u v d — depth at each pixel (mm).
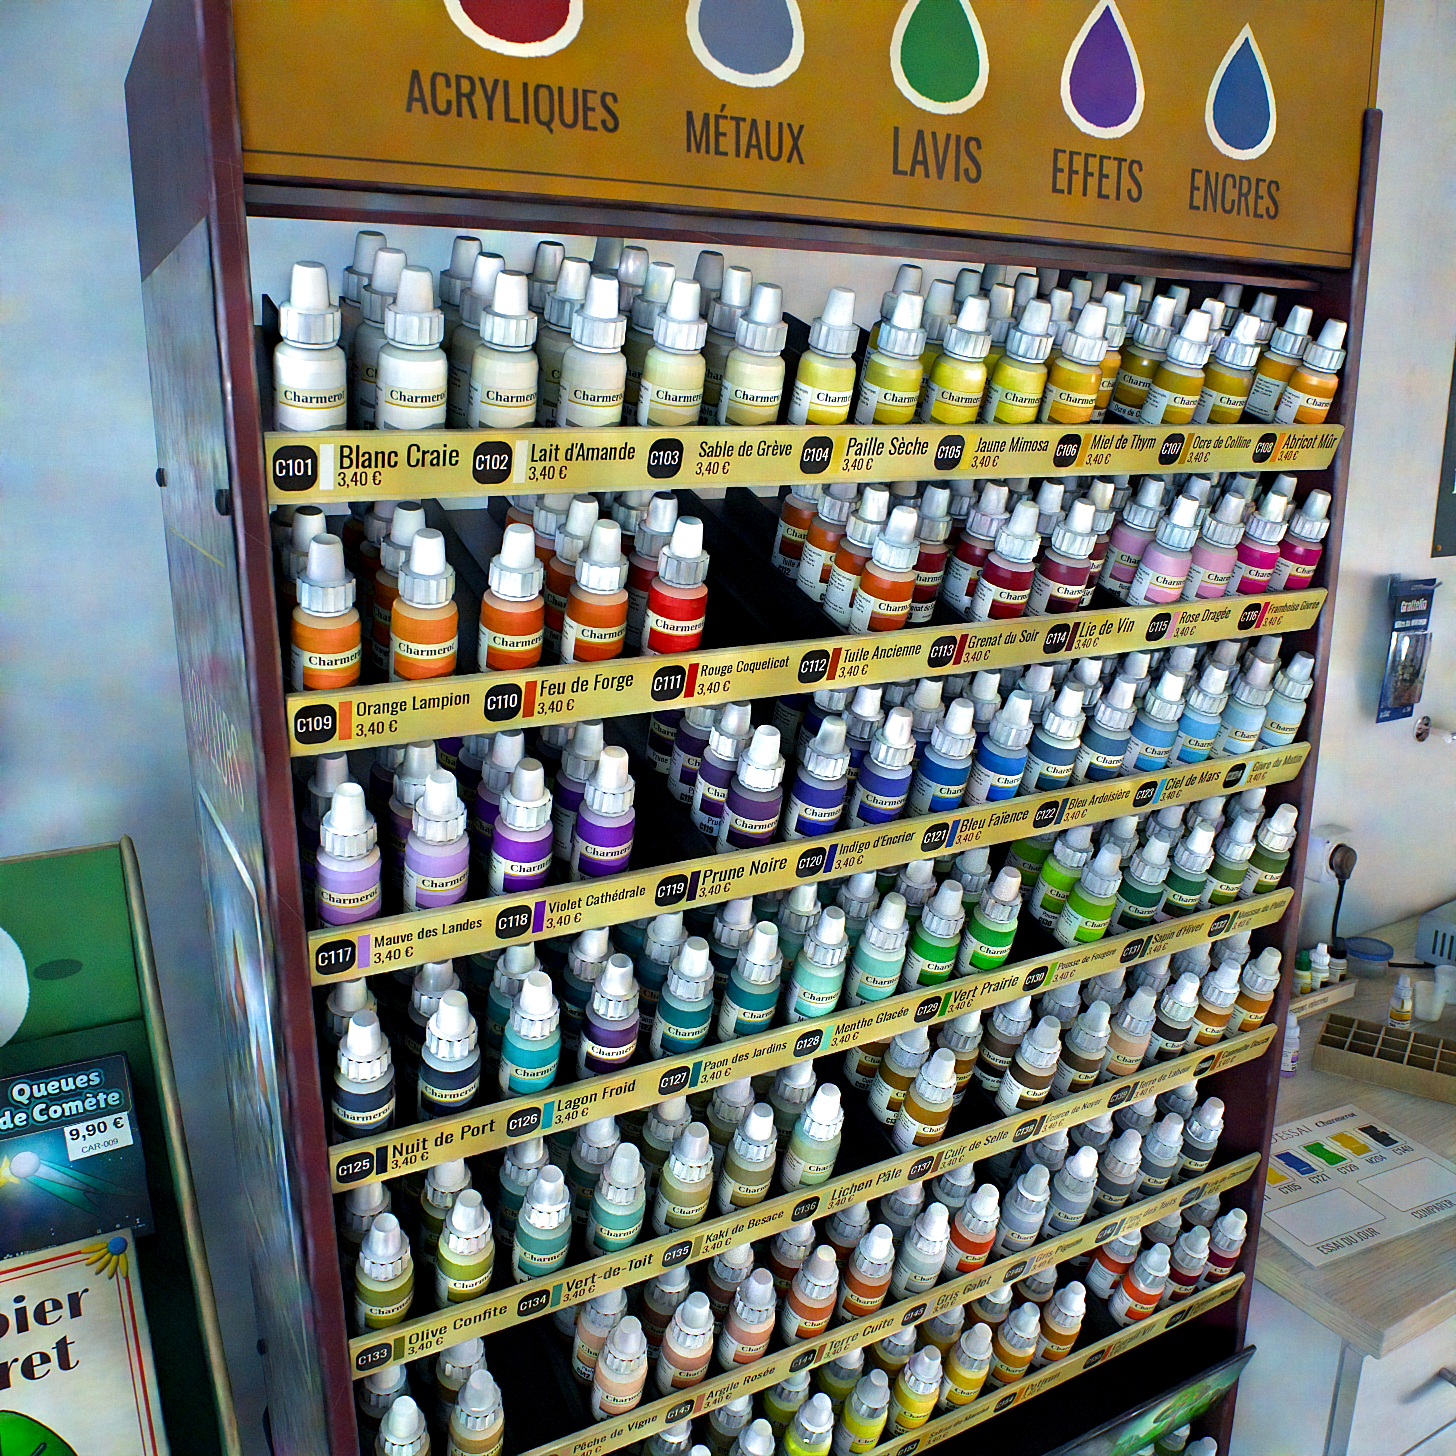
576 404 485
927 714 618
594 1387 601
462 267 491
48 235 891
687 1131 576
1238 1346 851
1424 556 1762
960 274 607
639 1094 567
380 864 483
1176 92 598
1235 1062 786
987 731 642
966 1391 718
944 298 572
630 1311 657
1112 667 709
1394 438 1675
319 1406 538
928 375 583
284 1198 546
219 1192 1103
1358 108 661
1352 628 1715
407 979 547
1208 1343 869
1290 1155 1294
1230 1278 829
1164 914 728
